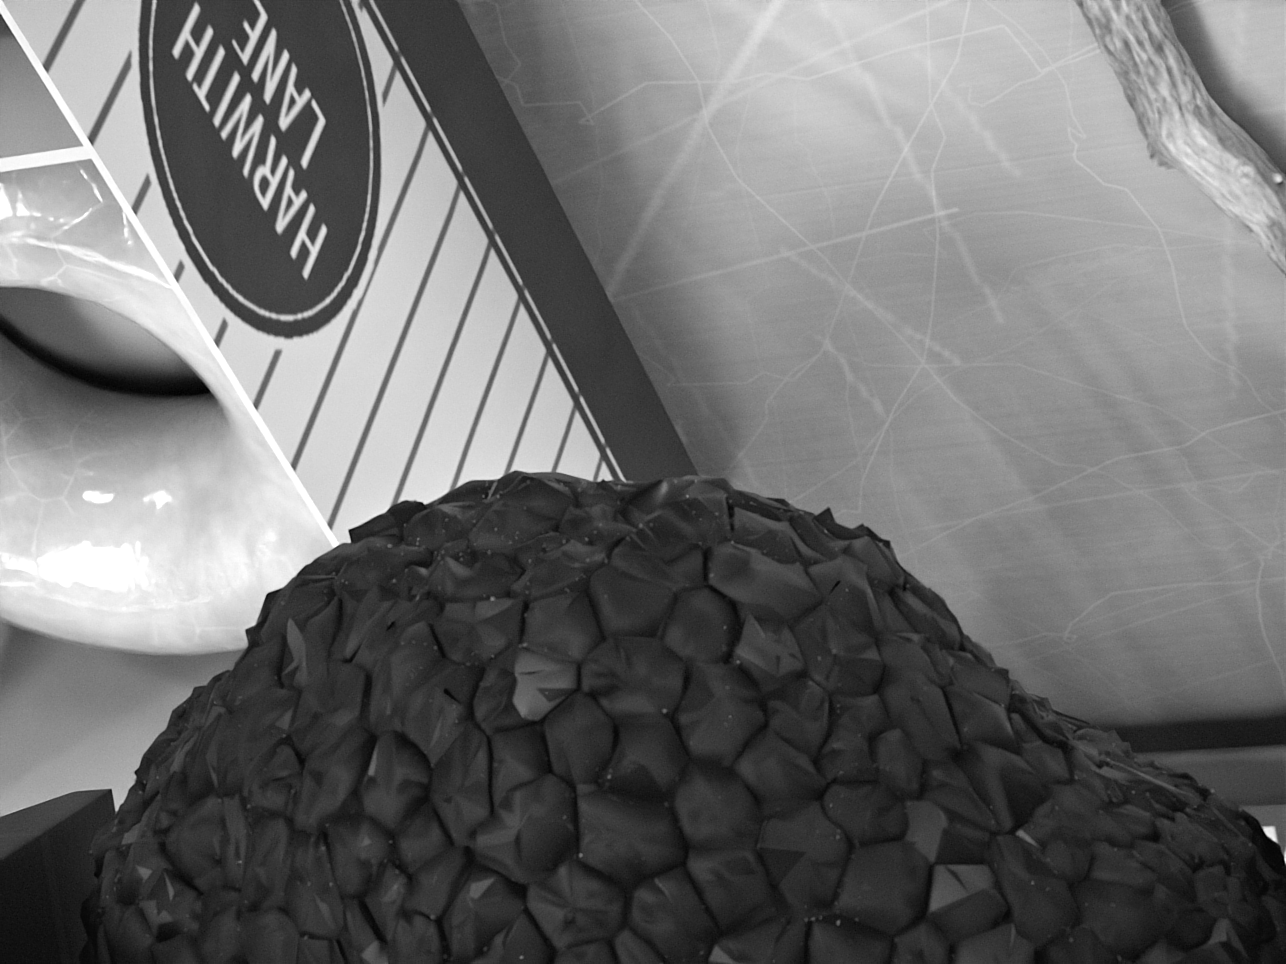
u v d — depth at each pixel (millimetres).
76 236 379
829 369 414
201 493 414
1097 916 112
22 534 421
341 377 352
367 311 358
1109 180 382
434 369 370
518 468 387
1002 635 442
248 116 340
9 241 381
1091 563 429
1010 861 112
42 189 377
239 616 419
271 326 341
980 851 112
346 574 121
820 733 113
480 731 112
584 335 405
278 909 115
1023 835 114
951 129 382
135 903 122
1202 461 411
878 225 395
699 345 416
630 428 415
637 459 416
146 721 450
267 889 116
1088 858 114
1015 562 431
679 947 109
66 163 376
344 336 353
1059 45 370
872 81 379
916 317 404
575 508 120
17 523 421
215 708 121
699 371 419
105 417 425
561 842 110
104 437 422
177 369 434
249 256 338
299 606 122
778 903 111
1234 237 384
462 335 377
